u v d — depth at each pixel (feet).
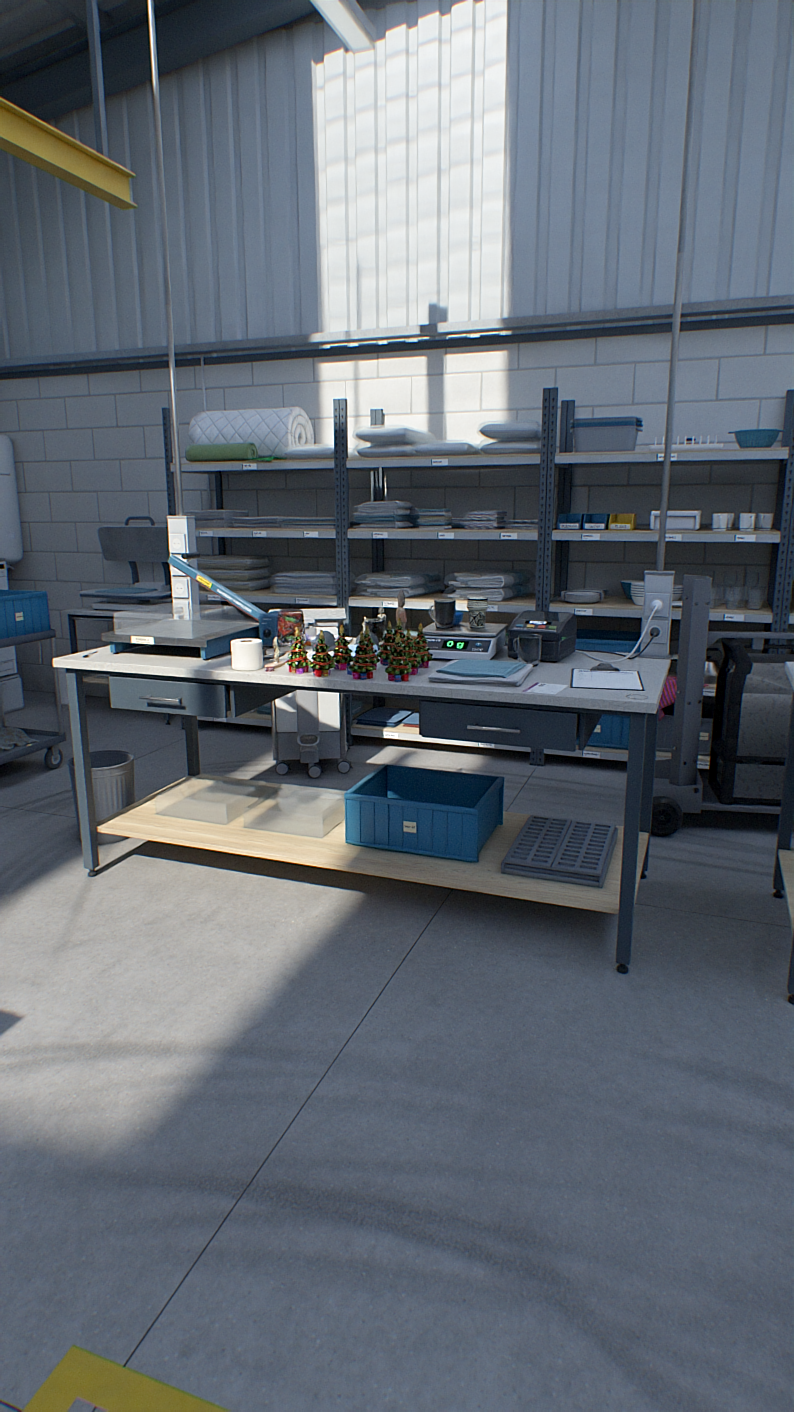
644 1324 5.026
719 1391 4.644
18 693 20.248
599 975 8.761
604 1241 5.593
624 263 15.498
